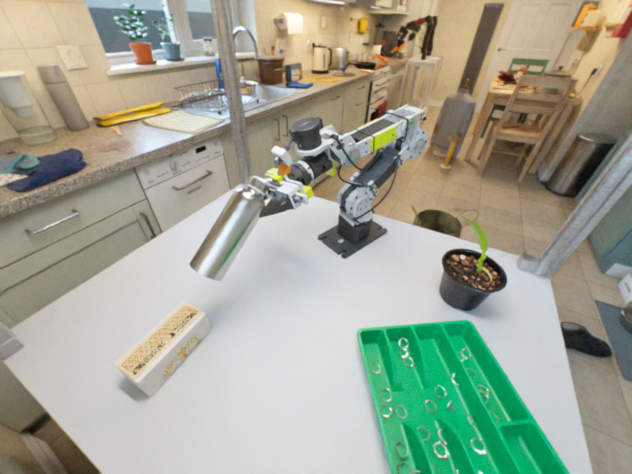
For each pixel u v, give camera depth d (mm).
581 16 2886
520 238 2026
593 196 593
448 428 439
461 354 559
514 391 467
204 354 559
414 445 427
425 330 575
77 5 1144
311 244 840
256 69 2145
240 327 609
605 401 1151
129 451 432
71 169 840
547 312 649
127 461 422
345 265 768
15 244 790
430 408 483
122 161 936
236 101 933
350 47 3411
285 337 591
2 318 818
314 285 709
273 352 564
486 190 2608
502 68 4367
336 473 413
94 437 446
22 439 932
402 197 2487
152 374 480
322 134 625
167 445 439
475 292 584
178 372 530
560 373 536
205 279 722
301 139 565
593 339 1297
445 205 2385
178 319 553
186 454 430
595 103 2310
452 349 530
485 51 4401
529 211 2321
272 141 1717
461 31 4468
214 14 792
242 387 509
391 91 3673
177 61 1578
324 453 432
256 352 564
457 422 467
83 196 901
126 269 748
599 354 1297
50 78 1057
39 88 1124
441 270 756
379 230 883
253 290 694
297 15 2198
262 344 578
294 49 2472
